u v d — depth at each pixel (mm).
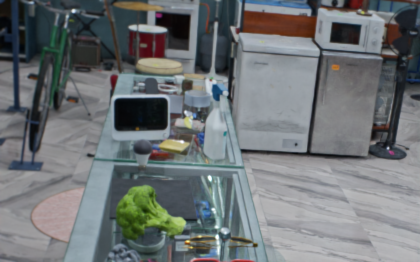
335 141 5644
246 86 5382
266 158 5544
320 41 5513
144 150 2308
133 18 7933
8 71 7086
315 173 5355
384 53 6013
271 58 5330
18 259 3682
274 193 4899
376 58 5444
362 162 5710
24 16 7747
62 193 4499
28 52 7442
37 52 7921
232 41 6412
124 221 1852
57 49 5308
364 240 4358
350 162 5677
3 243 3821
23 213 4183
